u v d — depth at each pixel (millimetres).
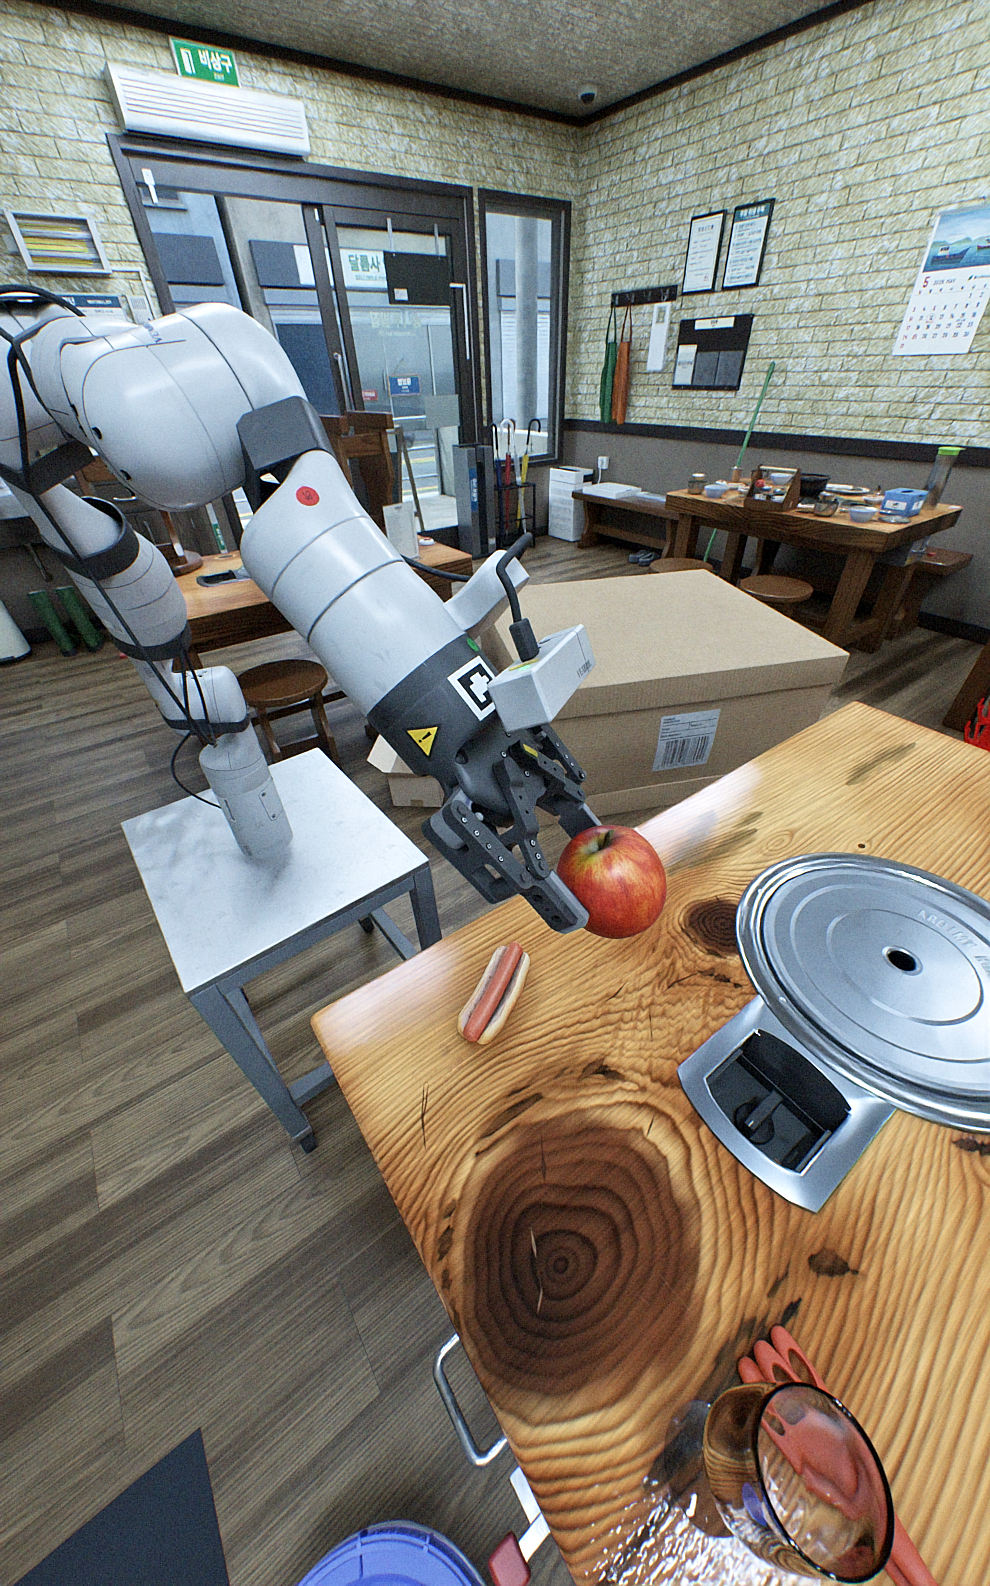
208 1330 936
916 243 2652
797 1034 578
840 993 617
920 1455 359
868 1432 367
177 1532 773
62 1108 1226
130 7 2433
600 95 3365
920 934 674
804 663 1733
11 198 2527
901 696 2608
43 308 396
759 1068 593
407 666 268
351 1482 805
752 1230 454
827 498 2483
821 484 2656
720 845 813
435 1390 875
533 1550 425
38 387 317
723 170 3161
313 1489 801
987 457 2731
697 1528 339
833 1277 429
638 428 4234
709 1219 460
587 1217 463
